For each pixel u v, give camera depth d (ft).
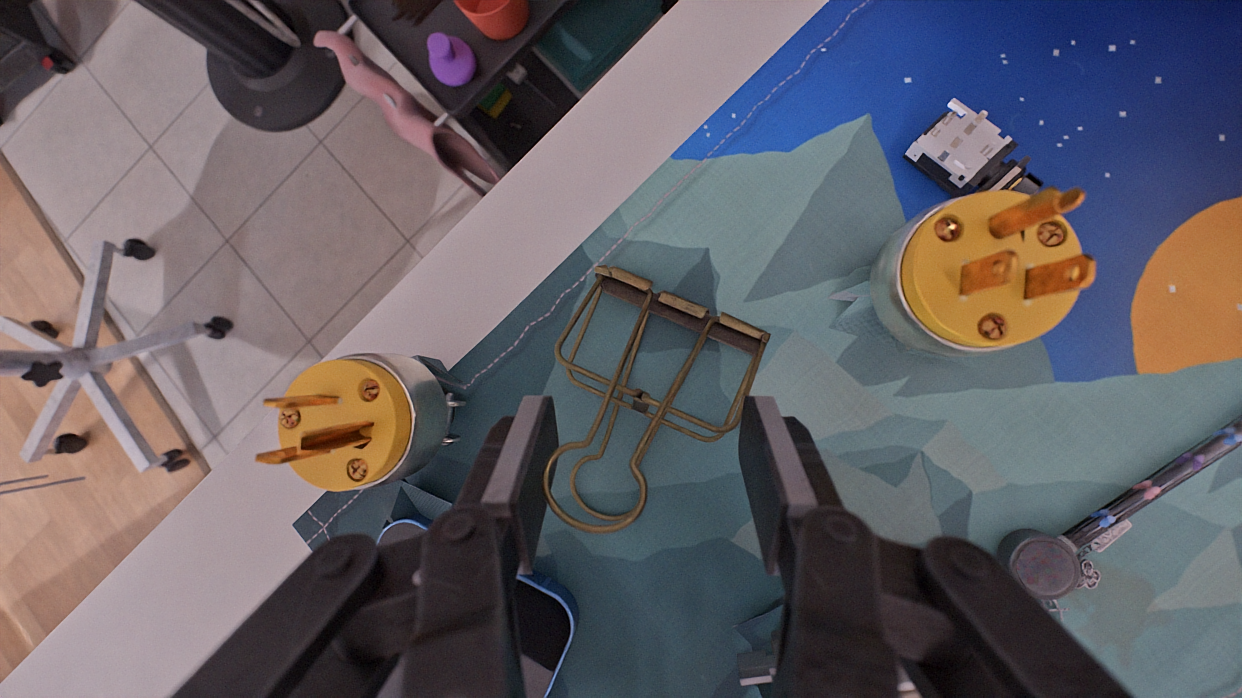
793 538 0.274
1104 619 0.424
